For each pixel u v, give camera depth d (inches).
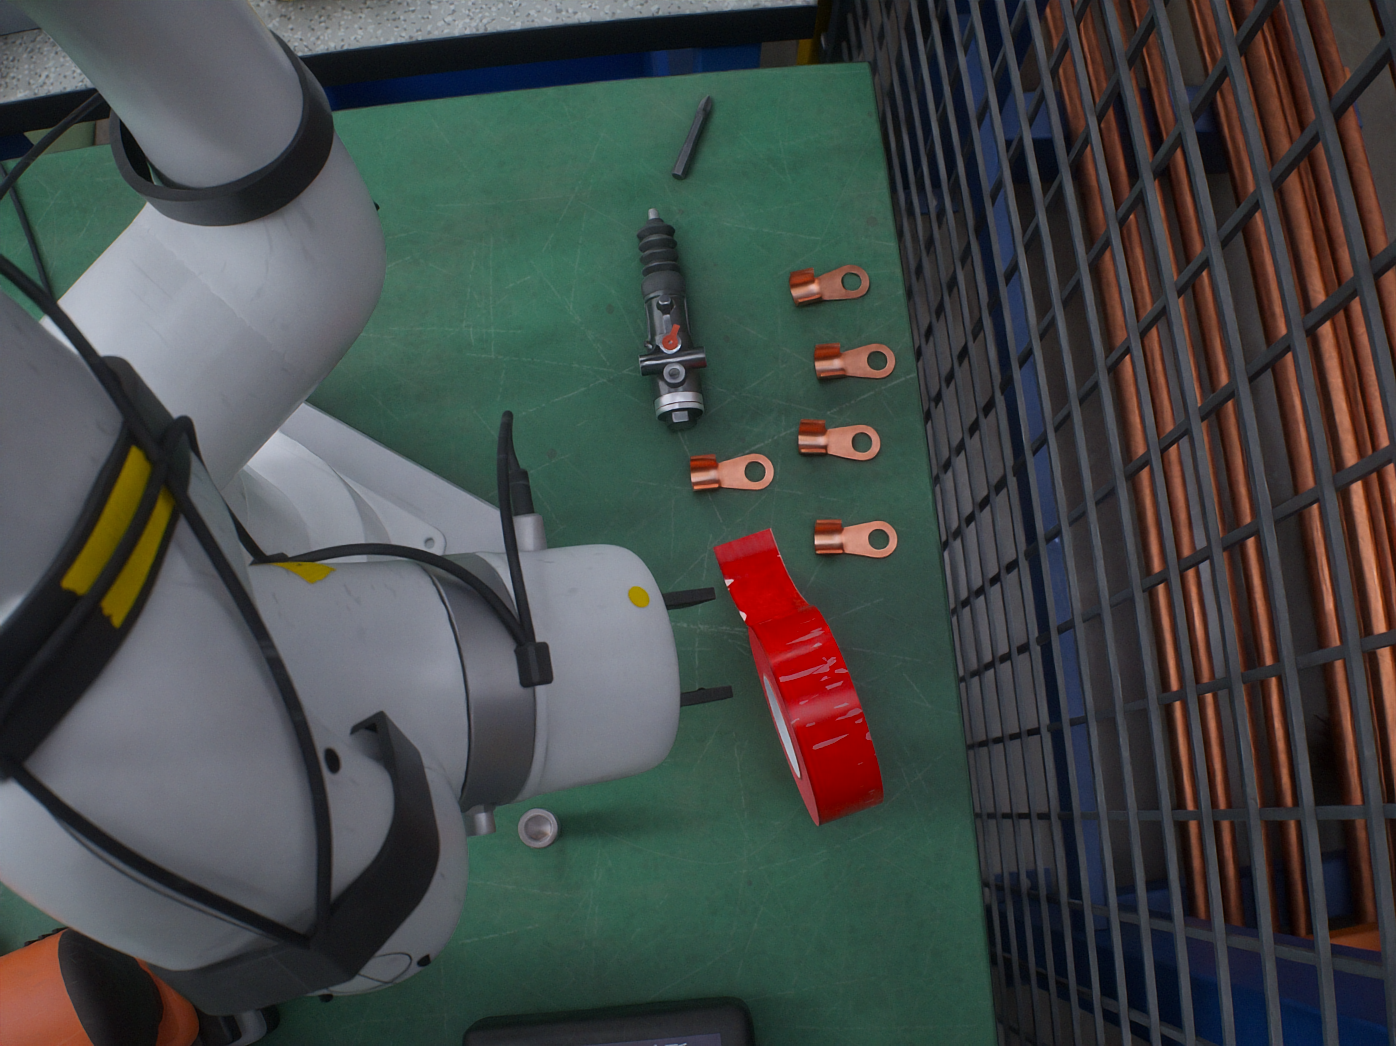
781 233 28.58
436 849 13.22
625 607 17.13
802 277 28.10
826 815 23.72
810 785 23.21
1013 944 35.93
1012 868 57.48
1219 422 56.08
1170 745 53.46
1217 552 20.05
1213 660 59.36
